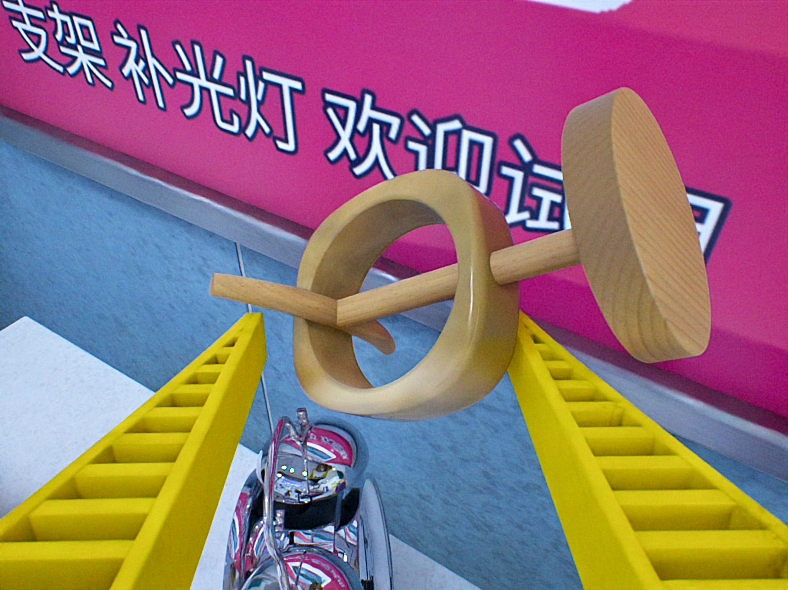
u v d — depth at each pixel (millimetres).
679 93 192
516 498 367
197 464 100
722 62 182
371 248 170
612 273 98
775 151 187
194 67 302
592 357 257
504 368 136
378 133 264
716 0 174
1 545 81
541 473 341
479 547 422
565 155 103
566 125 107
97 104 364
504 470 358
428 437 381
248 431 521
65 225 489
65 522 87
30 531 87
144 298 486
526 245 128
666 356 108
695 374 246
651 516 89
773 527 84
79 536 88
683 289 112
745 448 238
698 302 119
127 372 595
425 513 436
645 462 97
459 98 234
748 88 182
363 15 236
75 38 340
